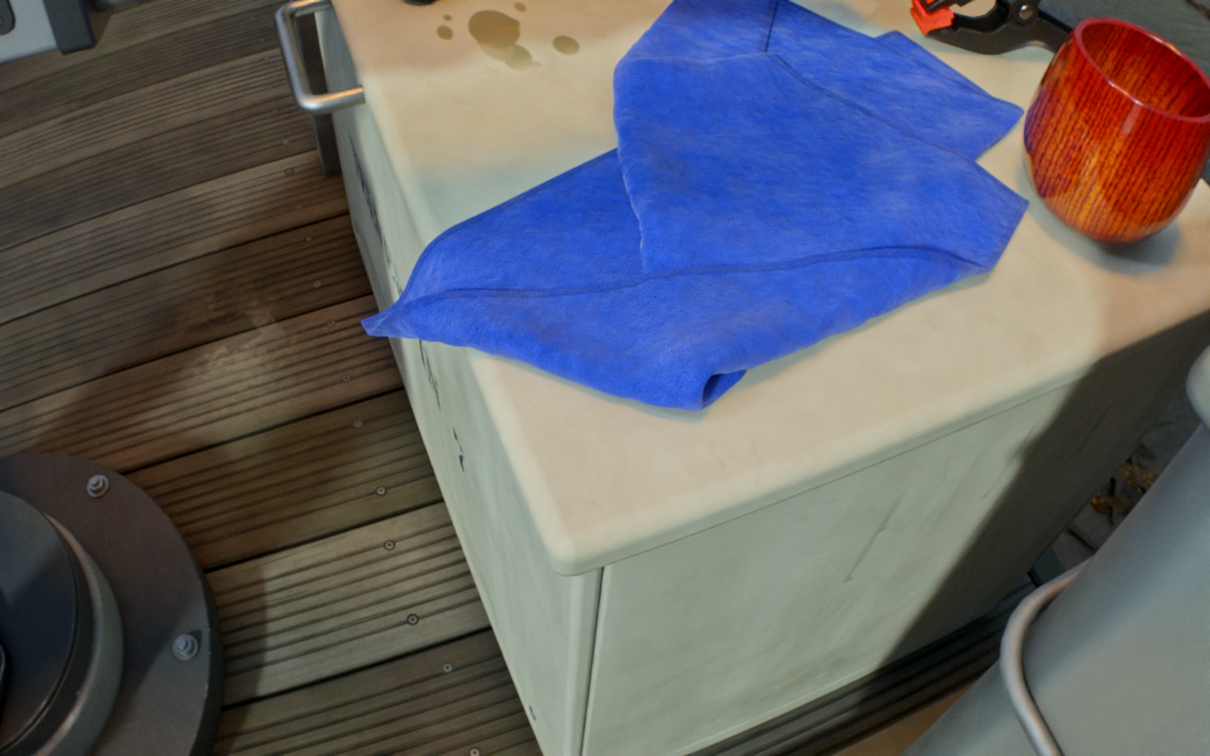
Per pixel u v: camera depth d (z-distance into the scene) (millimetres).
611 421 384
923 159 481
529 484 369
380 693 834
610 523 358
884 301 415
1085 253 459
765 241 439
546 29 548
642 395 380
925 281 422
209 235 1166
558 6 564
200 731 756
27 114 1331
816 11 578
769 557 462
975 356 412
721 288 418
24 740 646
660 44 527
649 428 383
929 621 781
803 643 639
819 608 580
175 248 1151
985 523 598
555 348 388
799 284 419
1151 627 220
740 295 415
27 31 283
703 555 423
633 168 458
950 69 547
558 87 512
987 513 580
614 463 373
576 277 426
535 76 518
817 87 516
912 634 794
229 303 1100
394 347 1023
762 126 491
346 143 912
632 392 381
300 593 889
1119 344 428
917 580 637
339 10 566
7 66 1420
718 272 423
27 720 647
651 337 398
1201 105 412
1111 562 242
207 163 1251
